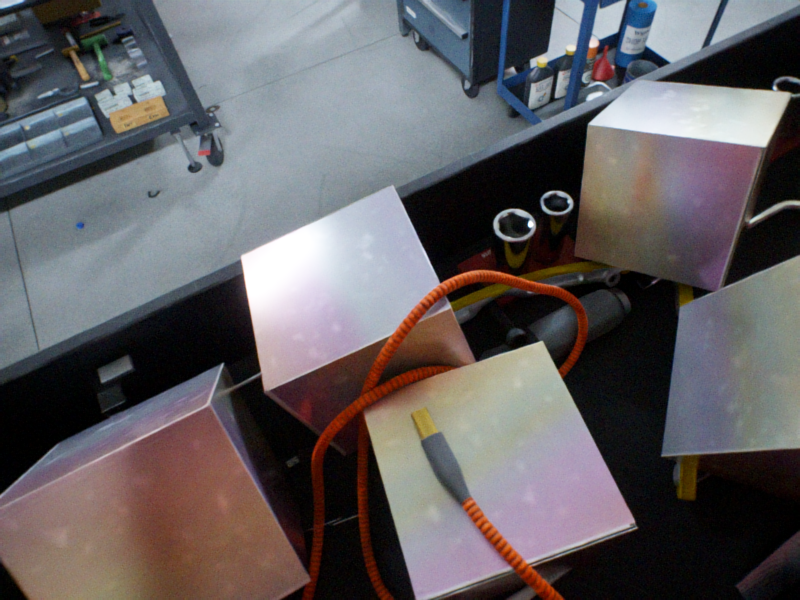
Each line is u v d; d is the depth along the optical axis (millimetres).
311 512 358
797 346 262
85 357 340
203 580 253
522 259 398
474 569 240
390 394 289
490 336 419
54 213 2437
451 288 273
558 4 3053
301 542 295
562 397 280
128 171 2551
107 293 2183
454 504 255
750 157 311
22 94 2431
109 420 322
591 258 409
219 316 375
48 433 376
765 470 291
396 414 282
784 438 250
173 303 345
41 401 349
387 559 341
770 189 478
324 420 314
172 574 249
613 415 380
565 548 241
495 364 293
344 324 284
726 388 297
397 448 272
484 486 259
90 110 2296
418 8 2594
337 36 3020
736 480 329
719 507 344
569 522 247
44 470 262
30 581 233
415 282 285
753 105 355
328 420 315
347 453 354
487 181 414
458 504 255
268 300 309
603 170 366
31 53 2598
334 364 275
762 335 286
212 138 2421
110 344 342
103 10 2763
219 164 2483
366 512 344
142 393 395
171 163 2561
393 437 276
